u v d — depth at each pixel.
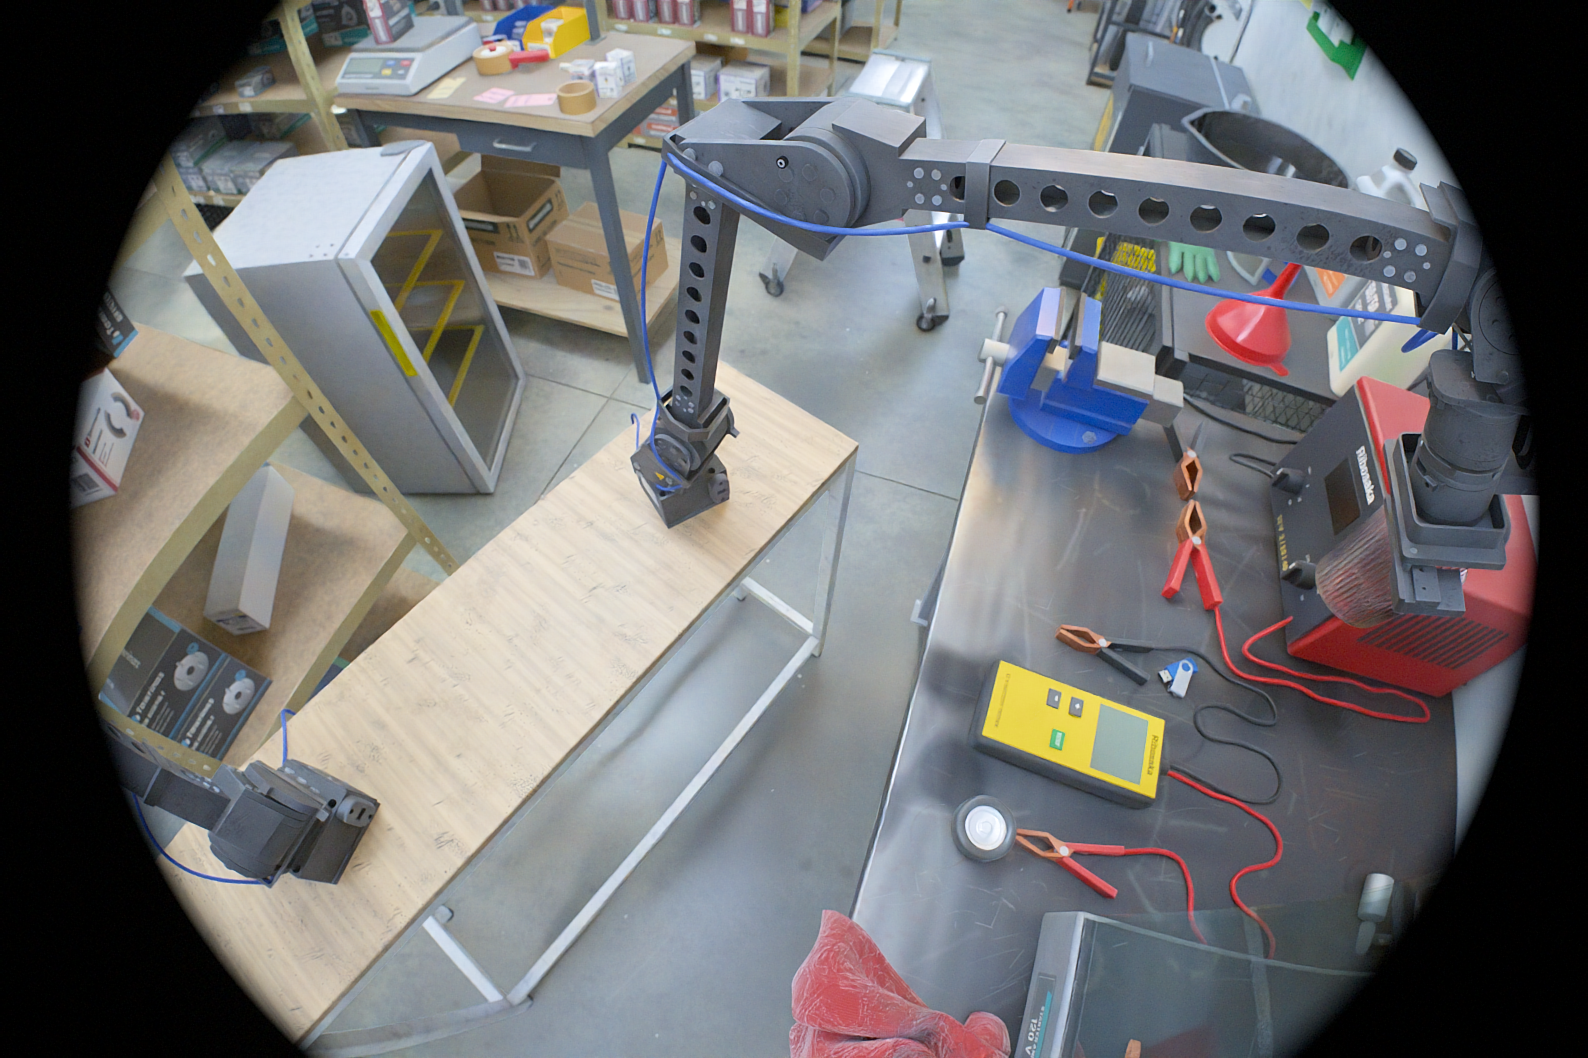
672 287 2.125
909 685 1.628
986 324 2.408
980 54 3.957
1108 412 0.873
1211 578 0.769
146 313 2.373
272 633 1.124
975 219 0.369
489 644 0.750
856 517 1.905
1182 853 0.616
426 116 1.549
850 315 2.406
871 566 1.815
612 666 0.742
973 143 0.366
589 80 1.460
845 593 1.765
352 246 1.203
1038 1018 0.492
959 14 4.415
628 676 0.737
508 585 0.794
